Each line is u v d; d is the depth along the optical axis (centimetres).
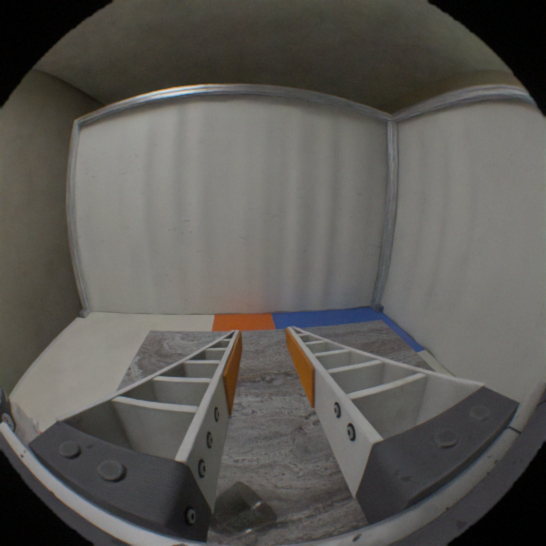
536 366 12.8
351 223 69.7
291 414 36.0
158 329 61.6
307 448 28.5
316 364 5.8
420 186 53.1
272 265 71.6
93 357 43.2
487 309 31.9
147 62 57.6
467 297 38.3
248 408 37.2
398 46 39.5
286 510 17.2
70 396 28.3
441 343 46.8
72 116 58.0
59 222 77.1
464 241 39.4
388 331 64.0
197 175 57.8
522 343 19.3
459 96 22.3
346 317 74.1
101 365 41.3
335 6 24.4
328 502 17.9
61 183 71.7
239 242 67.2
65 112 49.7
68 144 66.3
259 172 60.3
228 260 69.0
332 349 7.6
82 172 49.0
